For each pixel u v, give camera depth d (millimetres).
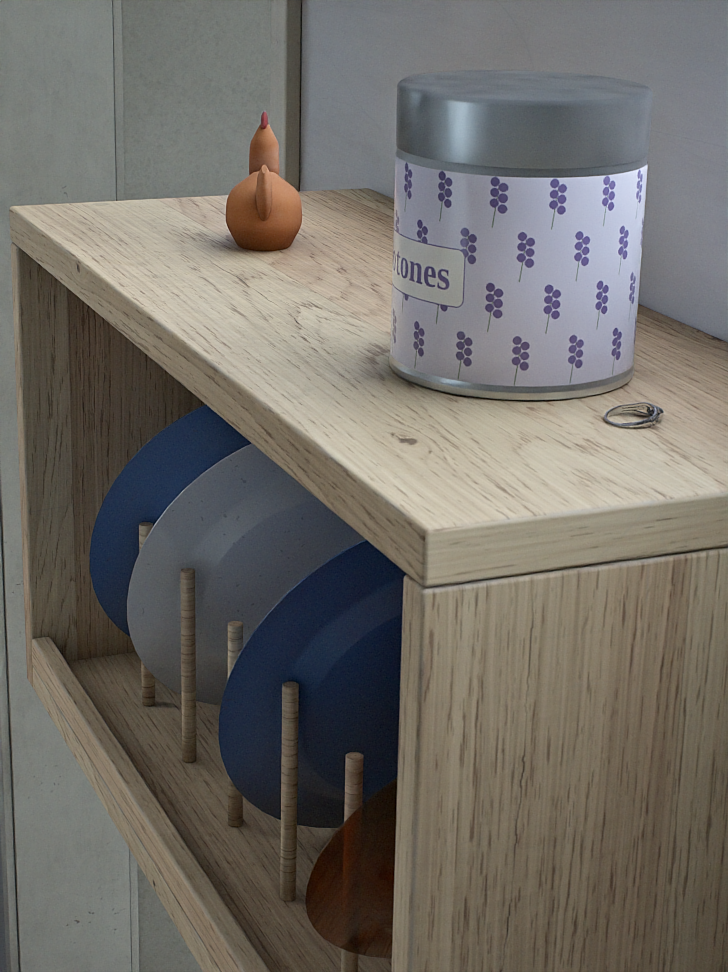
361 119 1153
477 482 623
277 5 1229
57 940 2506
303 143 1246
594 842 644
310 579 850
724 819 663
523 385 713
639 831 650
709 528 622
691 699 641
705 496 618
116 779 976
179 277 903
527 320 705
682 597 626
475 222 697
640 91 711
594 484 624
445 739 607
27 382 1087
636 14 852
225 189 2299
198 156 2273
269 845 944
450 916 629
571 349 712
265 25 2255
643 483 626
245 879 912
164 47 2217
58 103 2169
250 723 881
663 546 617
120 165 2223
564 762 628
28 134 2166
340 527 1018
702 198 819
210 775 1013
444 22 1033
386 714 897
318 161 1225
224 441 1060
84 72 2169
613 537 608
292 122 1243
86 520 1127
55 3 2133
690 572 624
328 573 852
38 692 1132
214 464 1060
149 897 2564
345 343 792
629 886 656
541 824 632
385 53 1110
